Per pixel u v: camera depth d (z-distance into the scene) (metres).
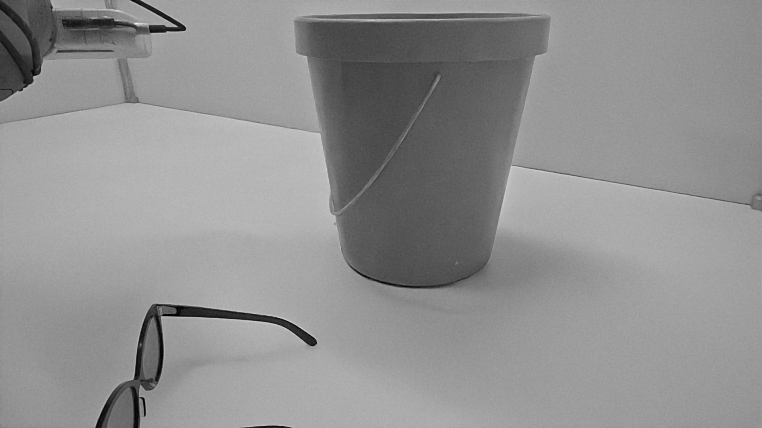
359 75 0.437
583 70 0.815
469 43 0.404
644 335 0.461
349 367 0.424
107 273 0.576
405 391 0.397
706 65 0.721
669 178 0.798
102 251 0.628
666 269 0.573
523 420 0.369
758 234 0.655
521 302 0.513
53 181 0.879
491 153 0.482
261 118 1.285
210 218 0.721
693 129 0.757
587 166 0.864
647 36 0.749
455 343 0.452
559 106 0.856
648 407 0.379
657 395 0.391
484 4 0.868
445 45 0.402
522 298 0.520
